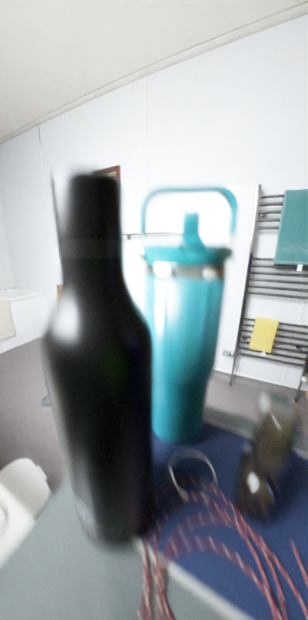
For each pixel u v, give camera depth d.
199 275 0.164
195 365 0.191
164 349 0.192
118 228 0.094
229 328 1.494
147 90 1.286
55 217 0.090
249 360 1.487
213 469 0.202
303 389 1.355
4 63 1.151
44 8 0.872
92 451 0.103
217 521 0.160
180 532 0.152
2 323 1.926
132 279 1.766
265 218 1.200
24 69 1.202
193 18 0.922
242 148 1.149
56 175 0.081
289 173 1.082
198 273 0.163
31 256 2.319
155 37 1.022
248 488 0.147
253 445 0.143
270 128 1.061
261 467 0.135
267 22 0.912
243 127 1.116
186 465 0.209
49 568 0.133
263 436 0.132
